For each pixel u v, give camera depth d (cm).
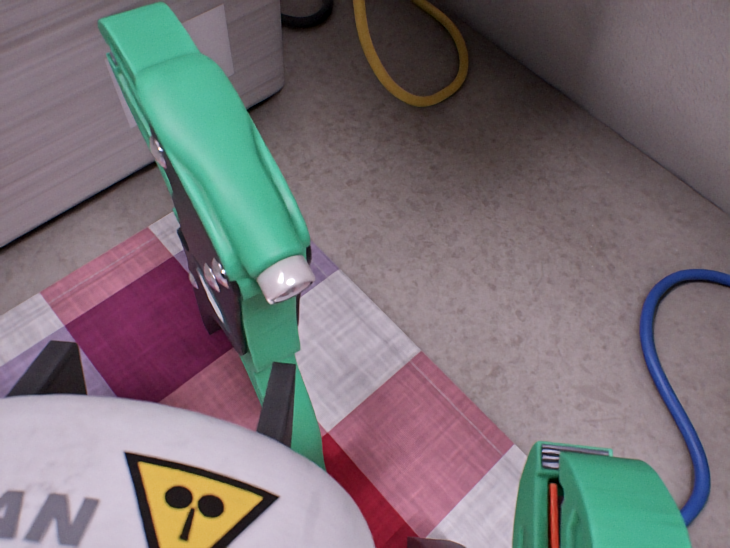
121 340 26.7
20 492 5.7
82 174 27.8
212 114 10.7
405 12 39.7
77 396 7.3
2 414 6.8
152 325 27.2
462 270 30.1
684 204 33.4
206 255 12.5
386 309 28.7
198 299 22.3
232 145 10.6
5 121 23.2
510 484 24.9
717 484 25.8
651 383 27.9
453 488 24.7
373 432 25.6
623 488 8.5
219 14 26.8
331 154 33.2
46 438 6.4
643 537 7.9
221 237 10.4
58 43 22.5
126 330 27.0
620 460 9.2
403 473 24.8
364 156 33.3
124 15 12.1
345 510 7.4
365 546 7.4
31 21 21.2
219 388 26.0
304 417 19.3
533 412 26.7
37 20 21.4
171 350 26.7
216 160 10.4
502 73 37.5
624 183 33.8
